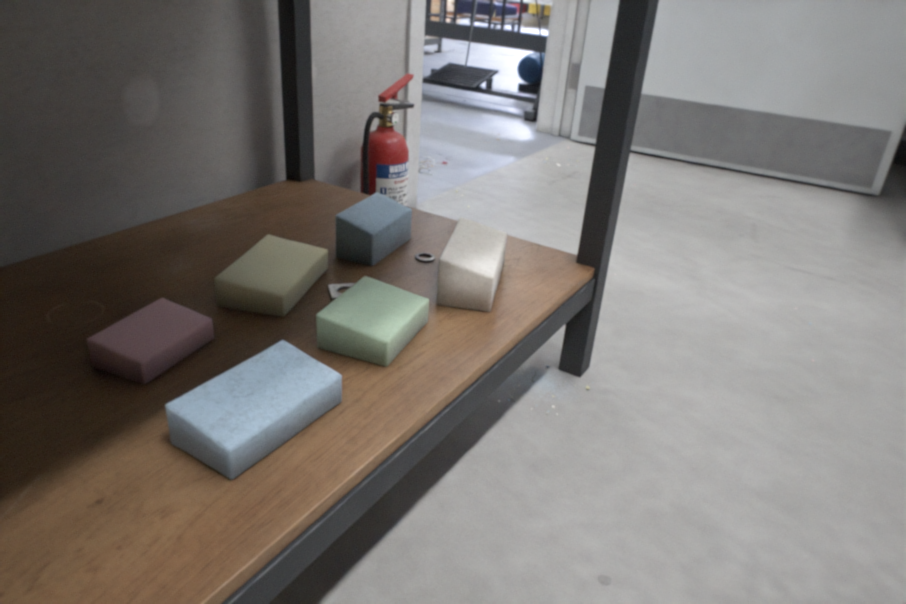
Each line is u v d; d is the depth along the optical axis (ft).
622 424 3.698
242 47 4.325
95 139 3.687
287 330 2.948
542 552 2.869
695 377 4.170
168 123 4.037
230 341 2.838
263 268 3.177
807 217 7.066
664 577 2.795
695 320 4.842
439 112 10.372
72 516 1.949
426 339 2.959
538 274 3.638
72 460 2.151
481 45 18.023
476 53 16.565
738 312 5.001
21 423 2.292
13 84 3.261
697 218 6.806
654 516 3.099
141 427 2.315
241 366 2.395
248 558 1.860
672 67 8.308
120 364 2.525
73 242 3.756
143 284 3.236
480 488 3.185
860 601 2.753
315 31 4.815
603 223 3.638
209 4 4.032
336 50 5.050
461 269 3.137
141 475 2.113
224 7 4.125
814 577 2.847
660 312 4.917
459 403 2.690
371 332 2.718
